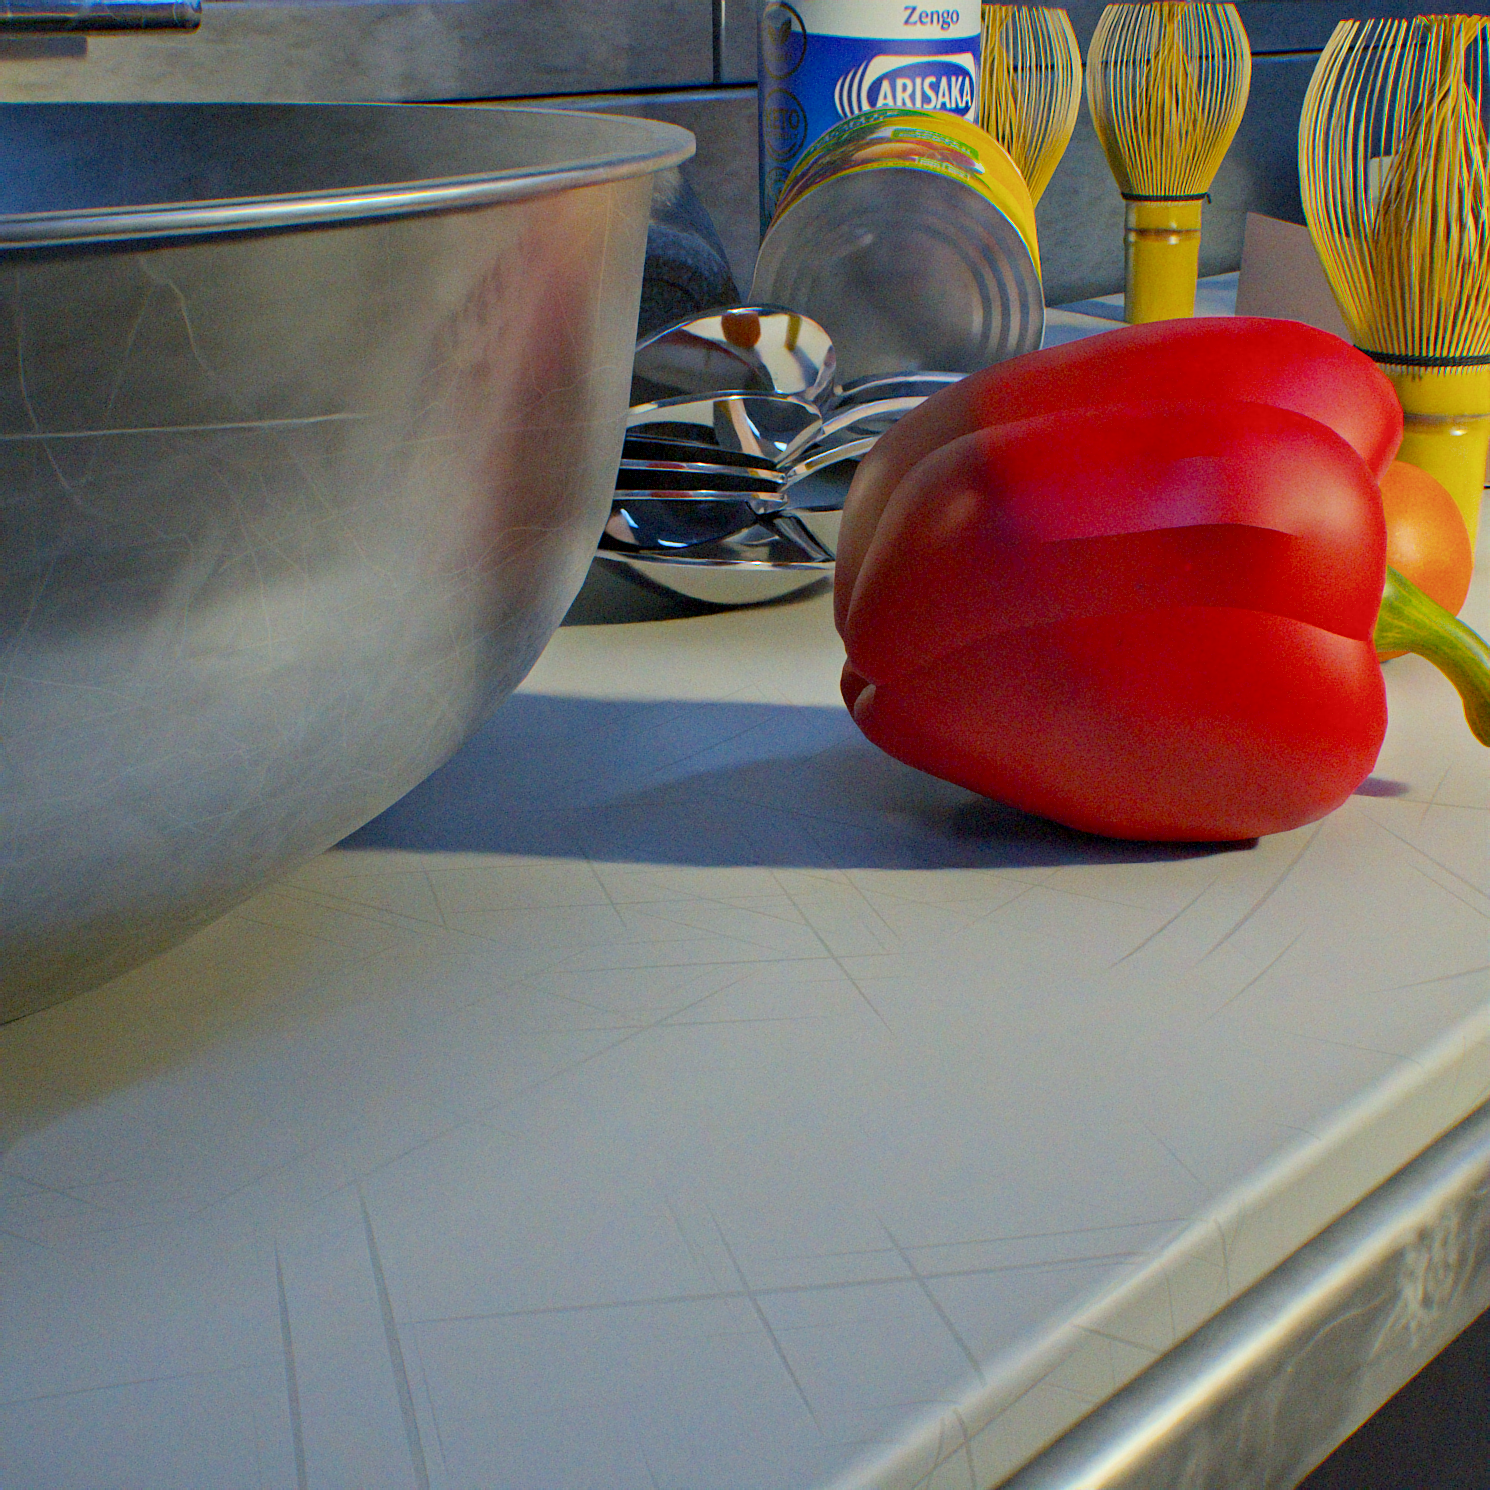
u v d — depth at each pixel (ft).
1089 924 1.111
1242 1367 0.852
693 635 1.615
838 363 2.044
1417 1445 1.129
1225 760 1.145
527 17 2.513
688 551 1.751
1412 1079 0.960
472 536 0.915
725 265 2.255
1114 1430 0.806
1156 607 1.126
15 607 0.769
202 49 2.220
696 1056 0.980
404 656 0.908
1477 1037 1.002
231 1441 0.724
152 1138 0.916
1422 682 1.483
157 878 0.891
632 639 1.607
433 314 0.855
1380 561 1.149
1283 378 1.184
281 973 1.068
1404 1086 0.955
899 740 1.197
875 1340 0.773
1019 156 2.692
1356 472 1.148
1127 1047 0.982
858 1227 0.843
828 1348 0.769
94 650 0.793
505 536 0.940
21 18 1.917
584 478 1.004
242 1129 0.922
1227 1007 1.019
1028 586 1.125
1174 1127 0.913
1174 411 1.148
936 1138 0.907
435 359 0.864
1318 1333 0.892
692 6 2.696
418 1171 0.888
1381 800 1.272
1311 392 1.183
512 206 0.880
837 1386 0.748
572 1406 0.739
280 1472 0.708
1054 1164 0.886
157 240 0.754
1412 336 1.693
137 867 0.873
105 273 0.747
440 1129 0.920
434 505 0.888
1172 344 1.196
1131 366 1.190
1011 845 1.214
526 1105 0.939
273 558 0.829
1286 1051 0.976
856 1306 0.793
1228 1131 0.909
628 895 1.154
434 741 0.982
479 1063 0.976
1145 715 1.135
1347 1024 1.001
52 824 0.824
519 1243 0.836
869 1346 0.769
